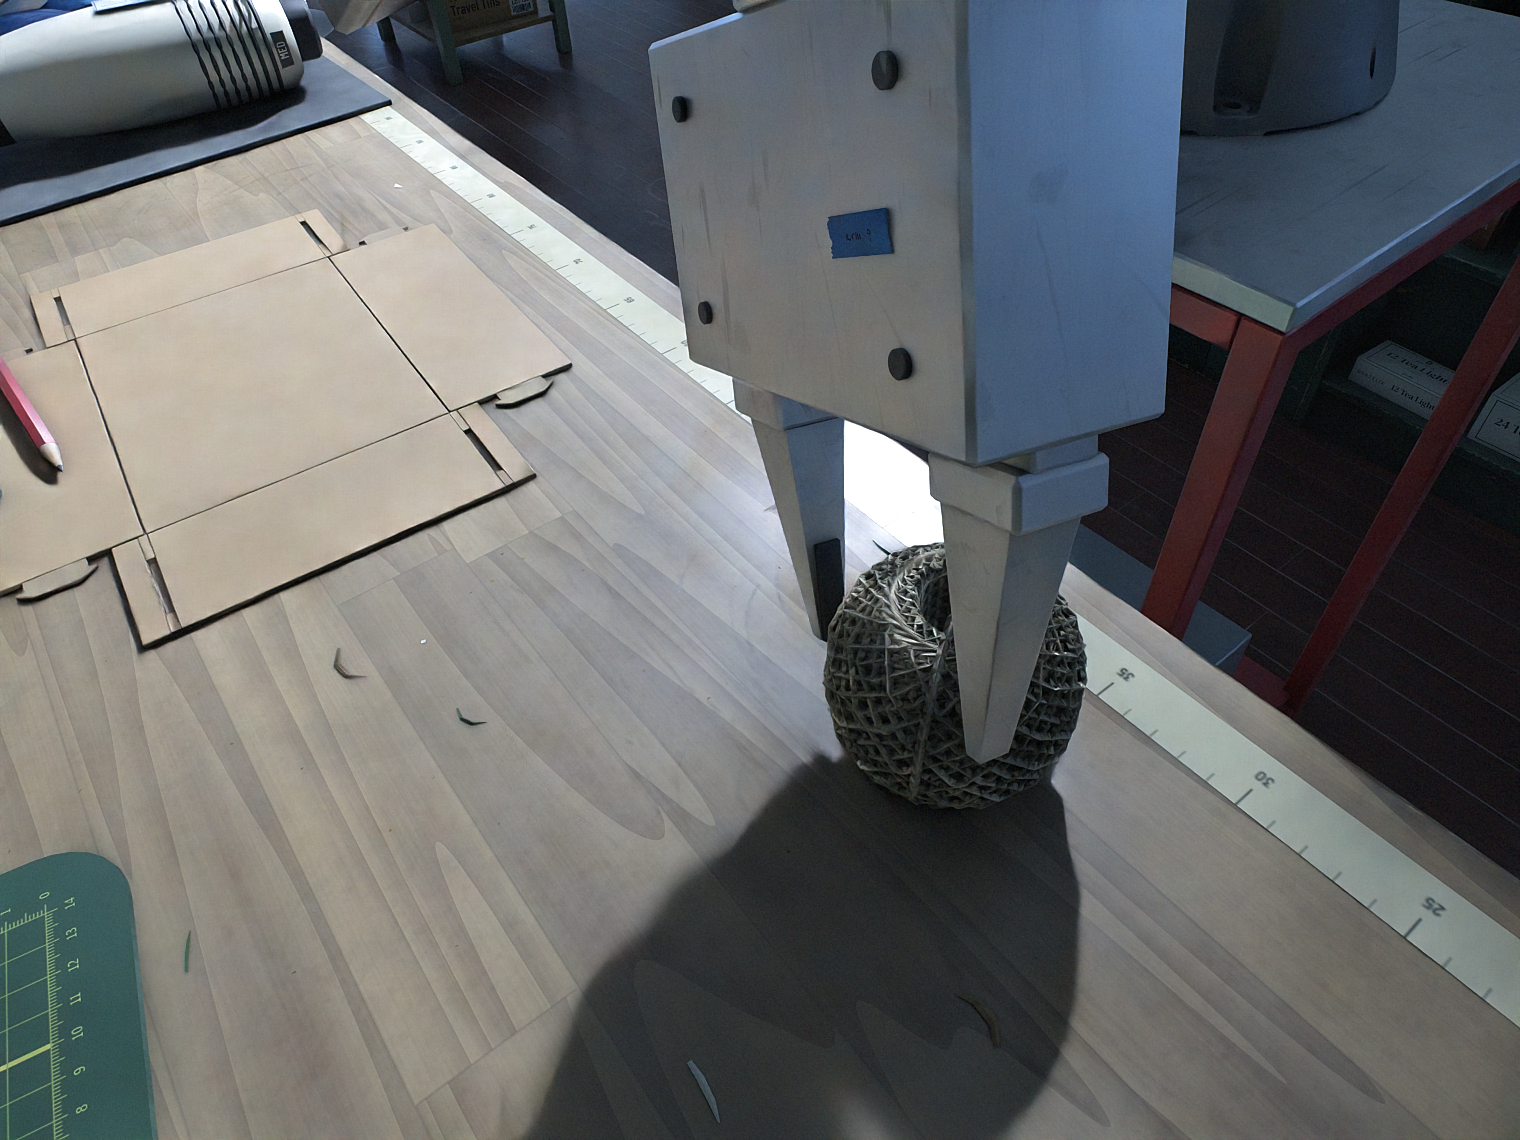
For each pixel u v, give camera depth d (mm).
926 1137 234
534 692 329
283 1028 258
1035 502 190
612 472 405
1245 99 600
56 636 356
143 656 348
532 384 446
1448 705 1374
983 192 162
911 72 164
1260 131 591
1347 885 271
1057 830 287
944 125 160
